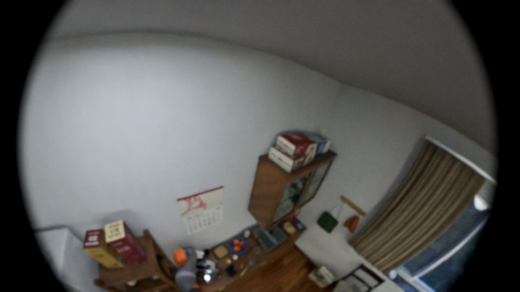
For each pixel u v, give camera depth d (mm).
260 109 842
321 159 1124
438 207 593
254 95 769
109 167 454
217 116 698
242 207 1244
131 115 447
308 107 1129
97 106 343
